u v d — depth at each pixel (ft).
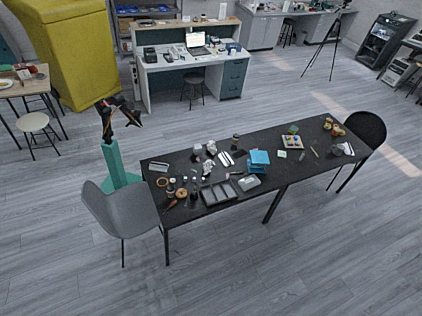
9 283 6.645
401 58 15.976
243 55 11.898
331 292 7.329
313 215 9.079
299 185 9.965
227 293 7.016
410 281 7.842
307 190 9.837
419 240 8.864
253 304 6.898
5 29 12.563
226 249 7.859
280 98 14.184
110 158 7.377
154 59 10.339
